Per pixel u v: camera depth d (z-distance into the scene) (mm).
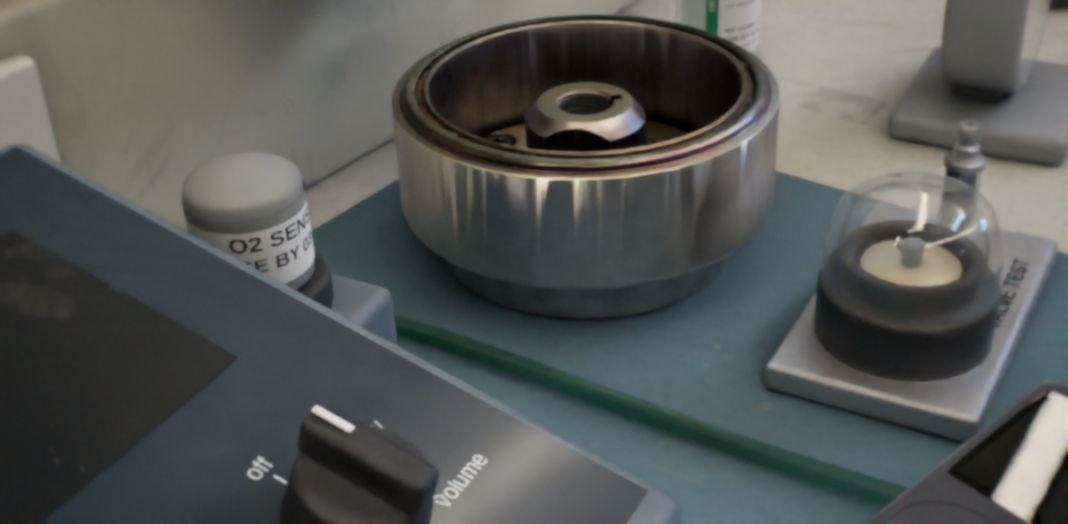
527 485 302
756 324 454
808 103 597
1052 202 518
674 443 404
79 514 271
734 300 466
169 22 464
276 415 302
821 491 384
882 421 409
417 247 503
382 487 267
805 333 431
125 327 312
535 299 458
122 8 447
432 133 439
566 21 513
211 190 352
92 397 294
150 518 274
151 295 322
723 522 374
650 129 519
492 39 505
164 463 285
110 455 283
